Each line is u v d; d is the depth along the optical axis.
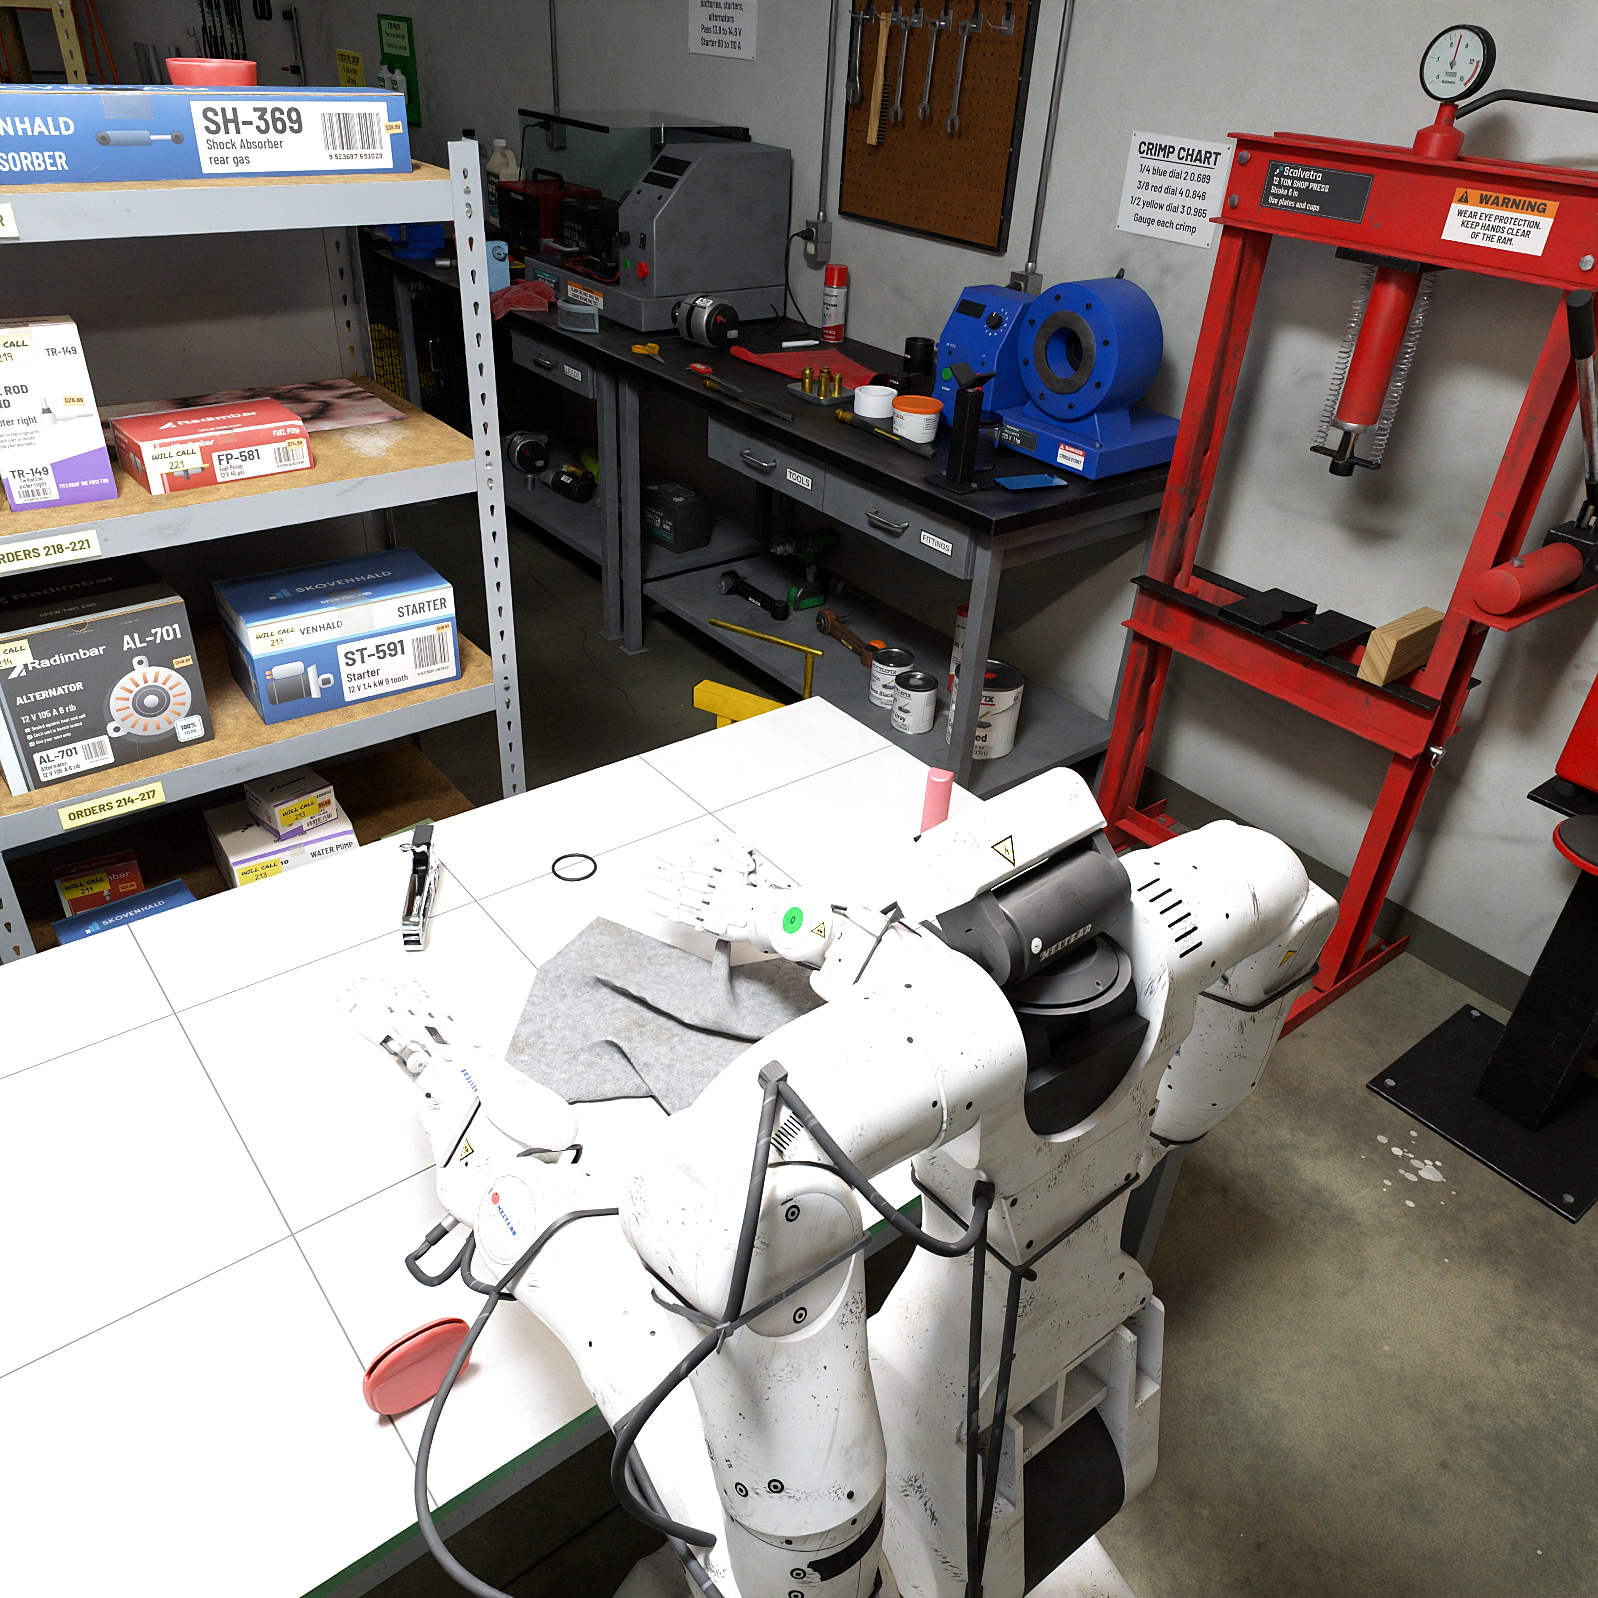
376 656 1.770
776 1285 0.614
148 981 1.402
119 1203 1.152
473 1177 0.920
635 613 3.766
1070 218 2.916
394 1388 0.973
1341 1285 2.046
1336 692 2.384
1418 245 2.030
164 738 1.640
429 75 5.115
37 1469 0.947
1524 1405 1.884
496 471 1.708
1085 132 2.817
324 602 1.718
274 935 1.480
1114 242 2.843
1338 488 2.601
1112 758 2.890
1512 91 1.941
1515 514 2.133
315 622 1.694
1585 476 2.234
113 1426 0.978
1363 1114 2.372
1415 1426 1.846
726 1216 0.602
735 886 1.394
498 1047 1.346
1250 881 0.819
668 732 3.438
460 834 1.674
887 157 3.271
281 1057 1.316
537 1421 1.000
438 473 1.659
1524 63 2.118
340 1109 1.261
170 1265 1.101
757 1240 0.602
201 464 1.520
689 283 3.495
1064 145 2.870
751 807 1.769
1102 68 2.736
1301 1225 2.144
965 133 3.049
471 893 1.569
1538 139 2.136
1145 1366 0.942
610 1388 0.800
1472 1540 1.711
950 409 2.851
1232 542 2.836
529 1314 1.080
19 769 1.538
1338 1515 1.729
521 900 1.562
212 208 1.357
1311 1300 2.019
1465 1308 2.022
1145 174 2.728
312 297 1.890
